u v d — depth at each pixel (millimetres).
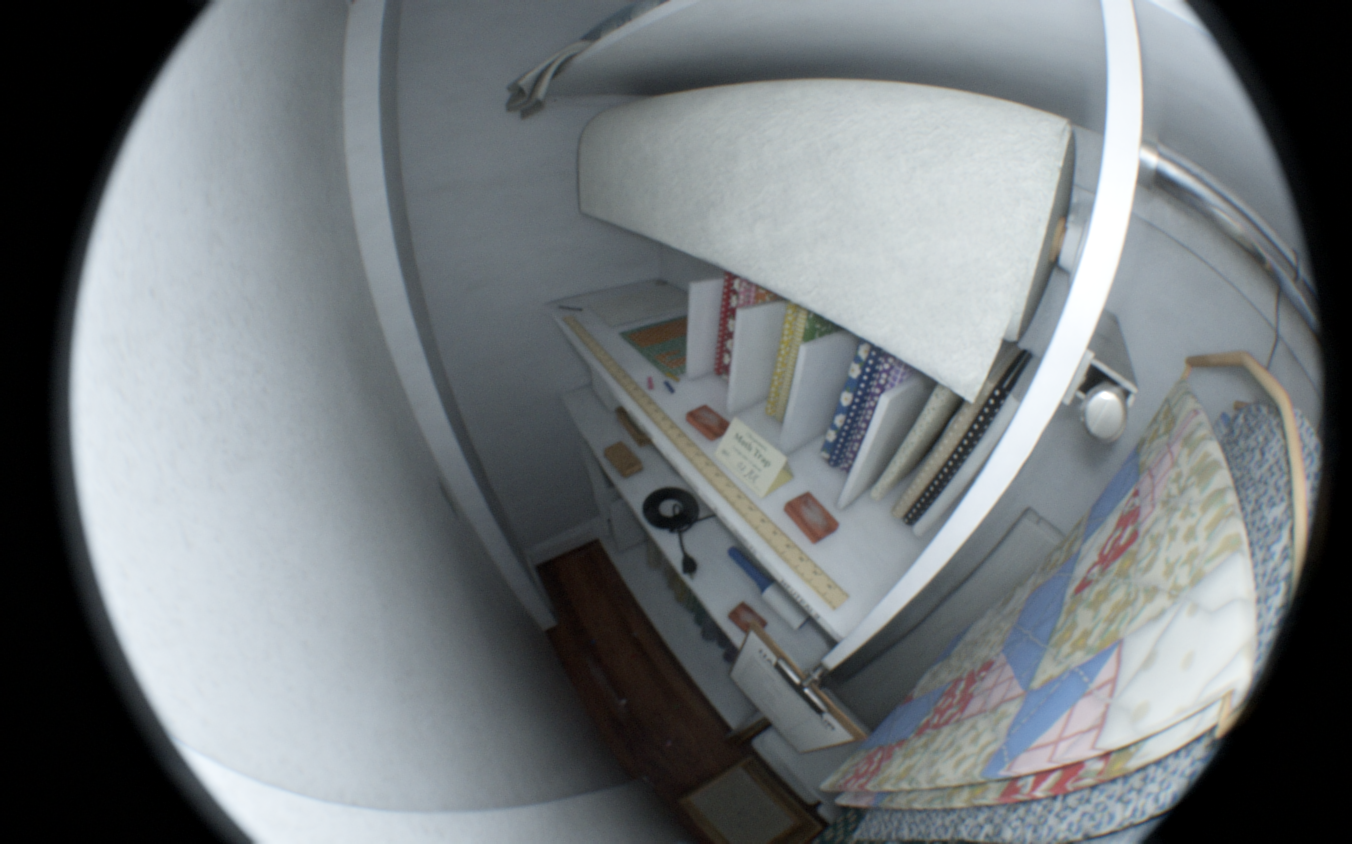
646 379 769
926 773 171
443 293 873
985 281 231
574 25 656
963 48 206
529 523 1481
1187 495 97
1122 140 63
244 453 113
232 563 74
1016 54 163
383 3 229
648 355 836
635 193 613
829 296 367
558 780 352
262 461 131
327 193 297
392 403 520
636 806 480
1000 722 150
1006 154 183
